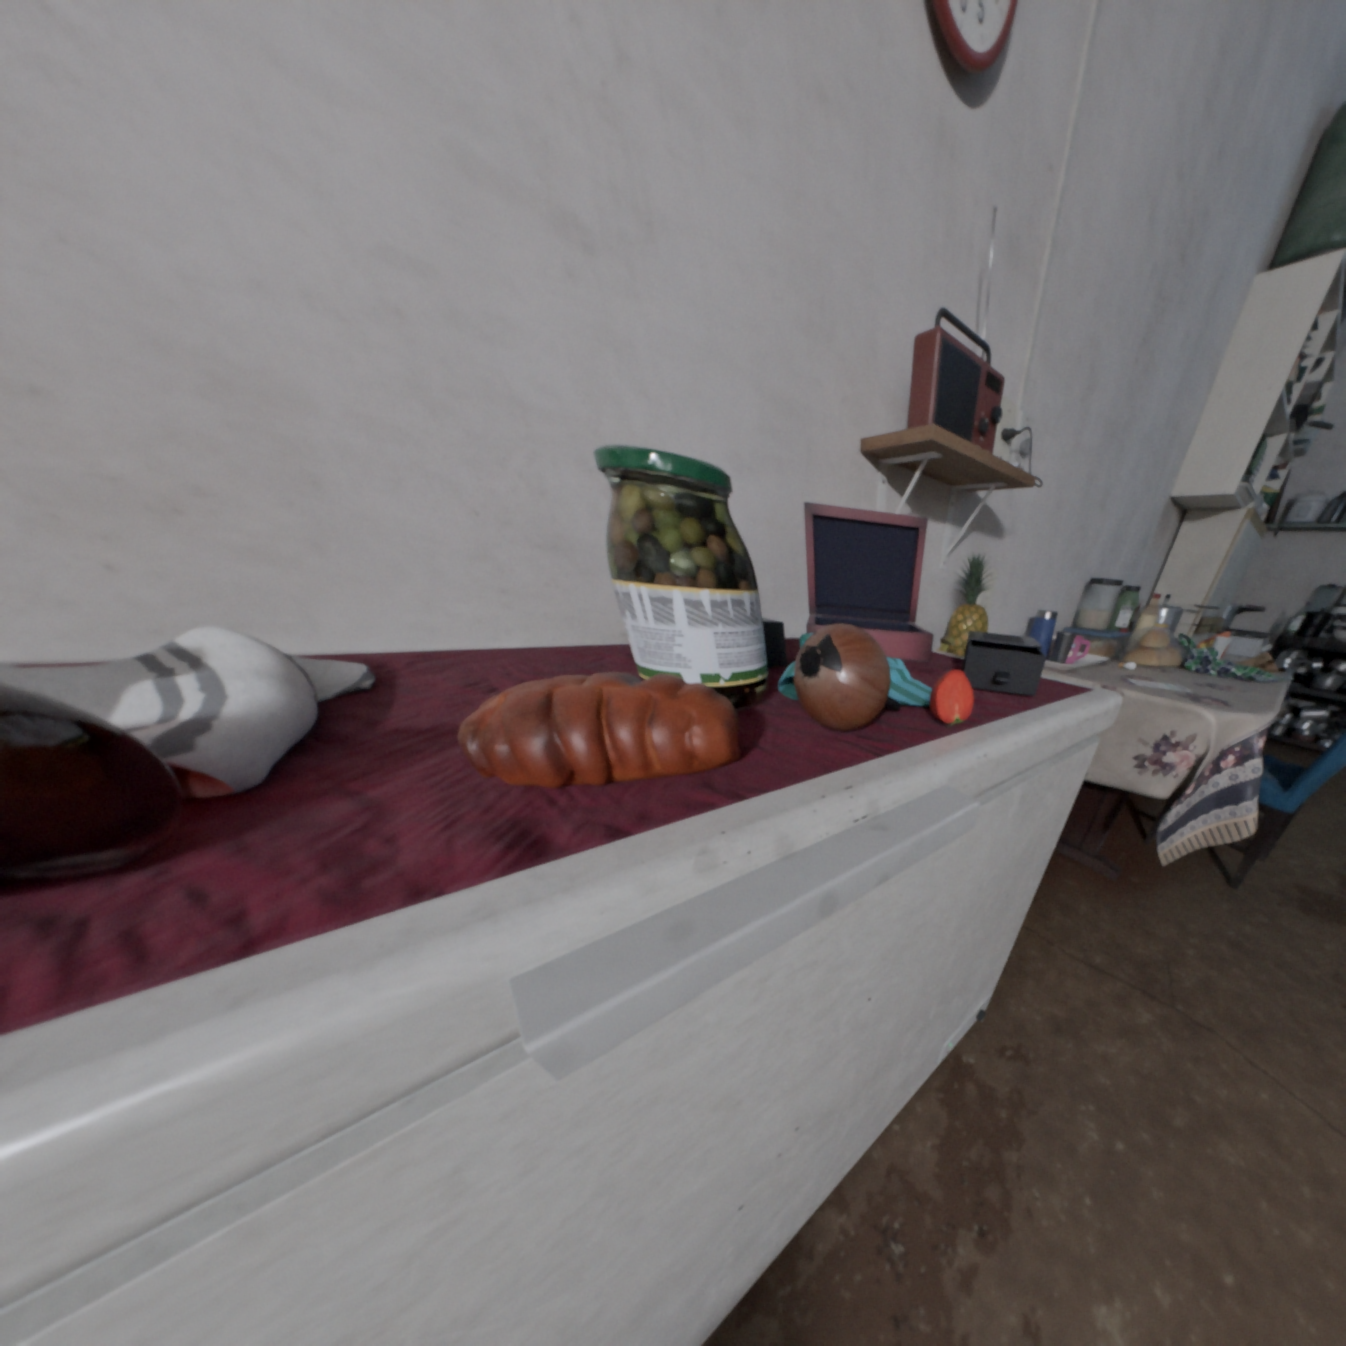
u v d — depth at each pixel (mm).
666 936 154
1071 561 1556
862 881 209
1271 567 3620
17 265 287
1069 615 1763
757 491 683
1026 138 729
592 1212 236
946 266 733
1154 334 1267
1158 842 1191
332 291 366
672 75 440
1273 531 3532
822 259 603
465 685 333
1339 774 3088
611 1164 228
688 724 214
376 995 113
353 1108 119
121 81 284
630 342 507
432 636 502
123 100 287
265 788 184
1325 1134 915
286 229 342
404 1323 176
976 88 641
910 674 529
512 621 546
